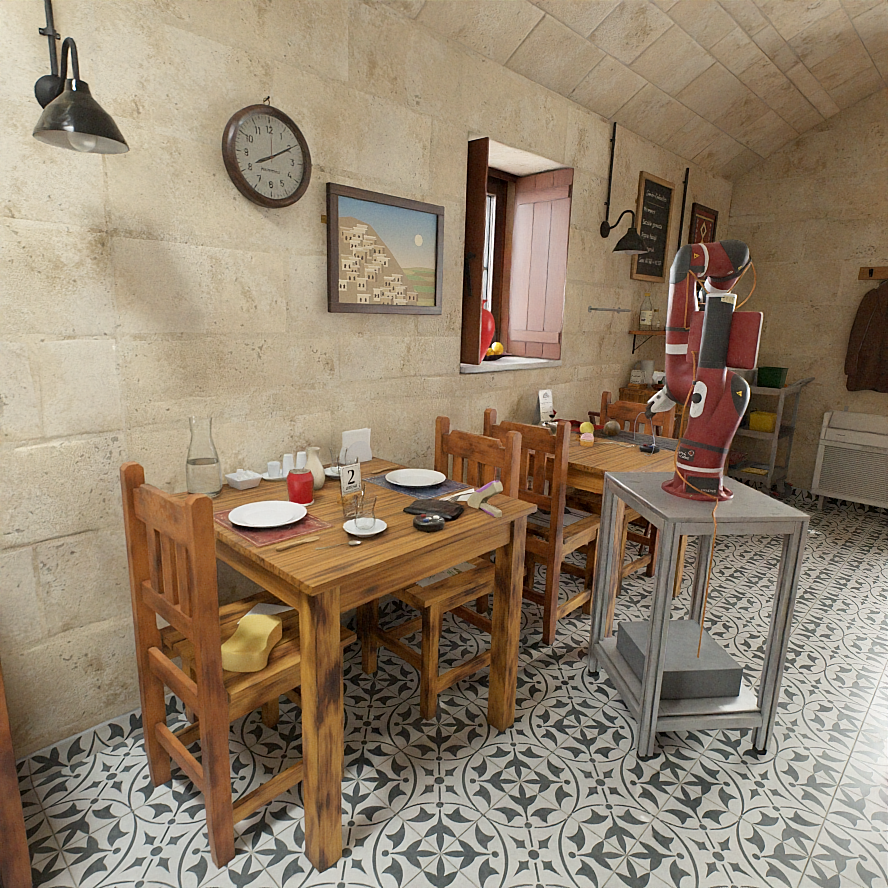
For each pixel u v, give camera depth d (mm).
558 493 2243
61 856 1420
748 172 4424
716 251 1846
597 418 3615
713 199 4306
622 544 2766
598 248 3292
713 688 1846
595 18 2449
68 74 1432
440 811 1580
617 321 3588
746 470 4336
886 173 3864
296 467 2004
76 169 1475
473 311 2614
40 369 1493
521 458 2364
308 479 1687
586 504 2886
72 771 1678
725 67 3093
